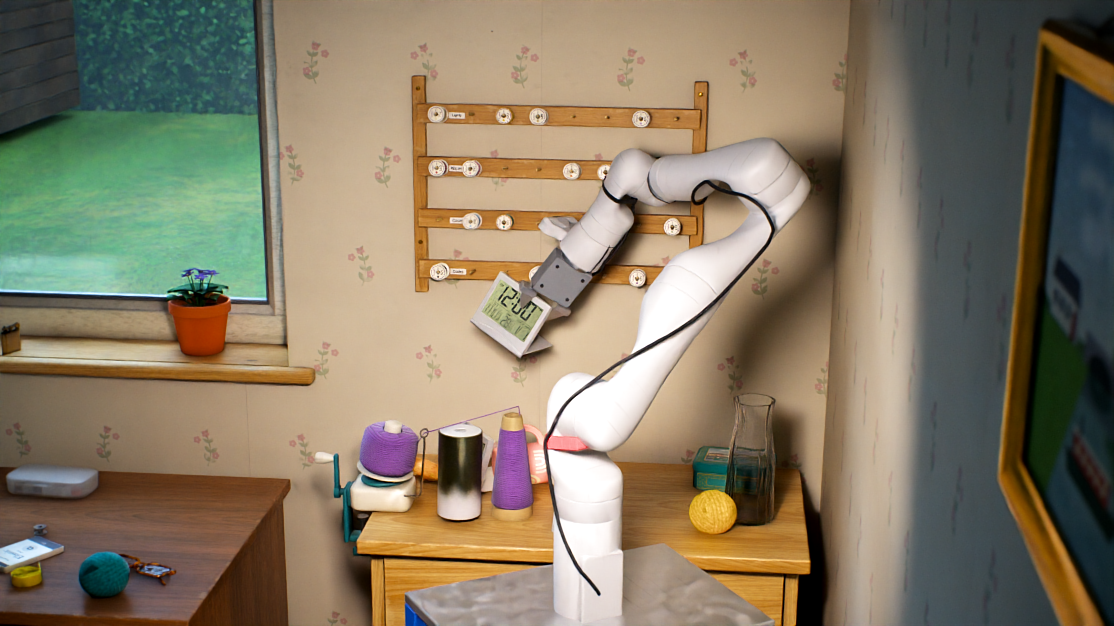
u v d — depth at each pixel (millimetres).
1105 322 846
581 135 2791
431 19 2756
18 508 2855
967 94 1383
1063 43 914
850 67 2631
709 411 2915
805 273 2826
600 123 2747
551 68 2762
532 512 2689
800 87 2733
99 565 2485
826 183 2776
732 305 2854
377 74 2792
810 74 2725
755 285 2840
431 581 2618
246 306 3101
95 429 3035
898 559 1743
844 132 2704
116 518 2815
